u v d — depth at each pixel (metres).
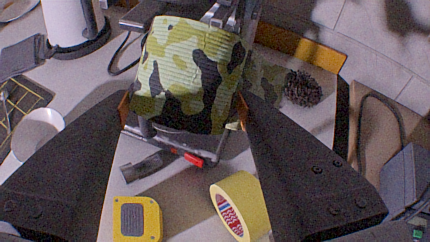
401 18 0.368
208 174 0.371
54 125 0.374
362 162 0.395
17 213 0.051
